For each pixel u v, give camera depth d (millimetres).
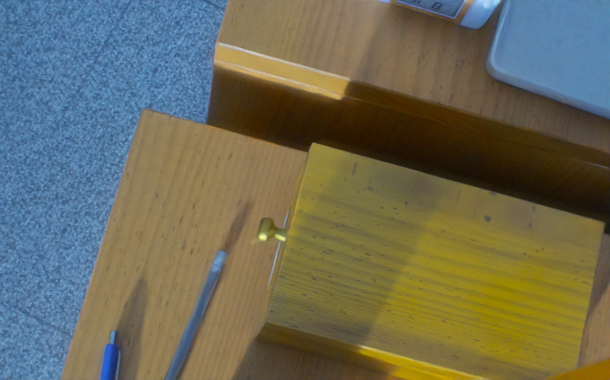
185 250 952
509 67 967
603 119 968
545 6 982
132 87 1768
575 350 864
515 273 872
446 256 870
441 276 866
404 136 1048
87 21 1784
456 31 973
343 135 1086
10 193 1715
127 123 1755
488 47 972
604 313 973
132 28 1788
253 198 966
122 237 949
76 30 1779
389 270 864
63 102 1753
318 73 957
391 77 958
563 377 440
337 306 854
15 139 1733
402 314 857
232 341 939
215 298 945
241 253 956
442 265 868
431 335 856
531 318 866
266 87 1017
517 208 883
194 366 932
